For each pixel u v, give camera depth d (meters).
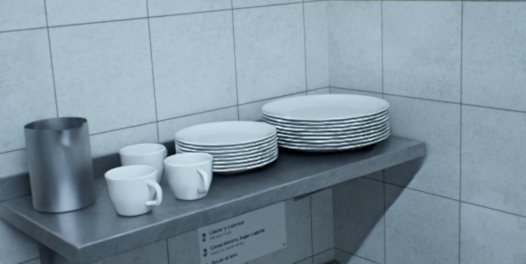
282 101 1.582
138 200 1.113
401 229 1.620
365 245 1.716
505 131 1.375
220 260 1.567
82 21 1.292
